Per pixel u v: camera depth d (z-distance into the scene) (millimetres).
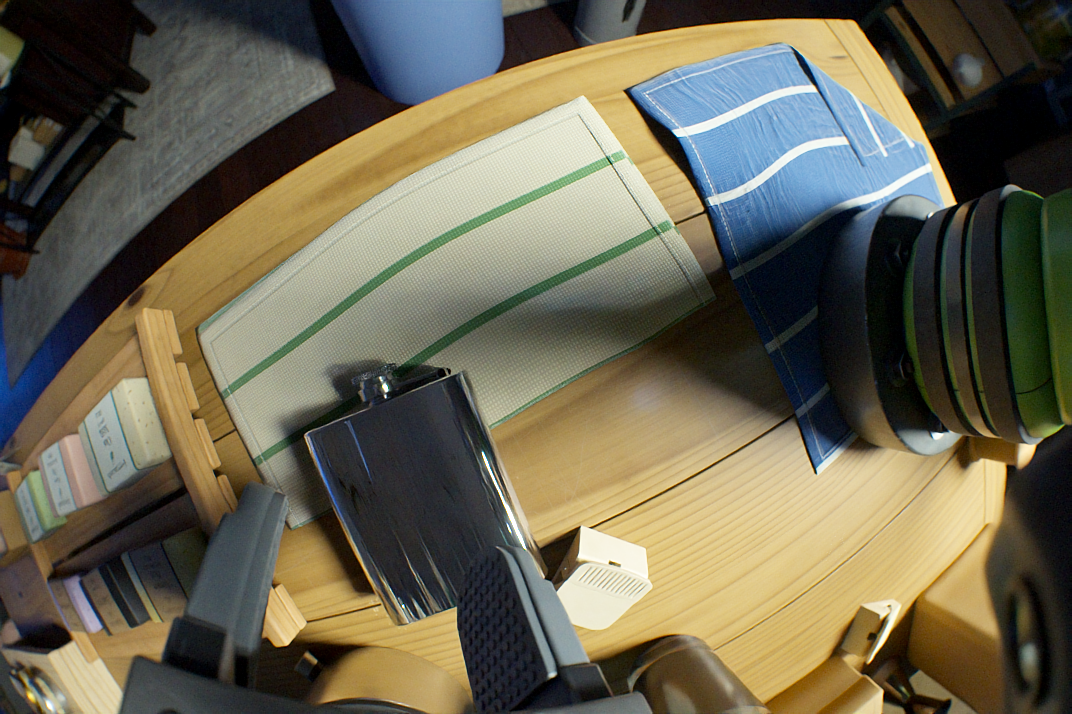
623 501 216
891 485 219
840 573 217
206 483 181
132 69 911
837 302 196
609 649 215
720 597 216
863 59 226
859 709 150
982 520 219
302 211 218
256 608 52
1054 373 68
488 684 84
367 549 178
